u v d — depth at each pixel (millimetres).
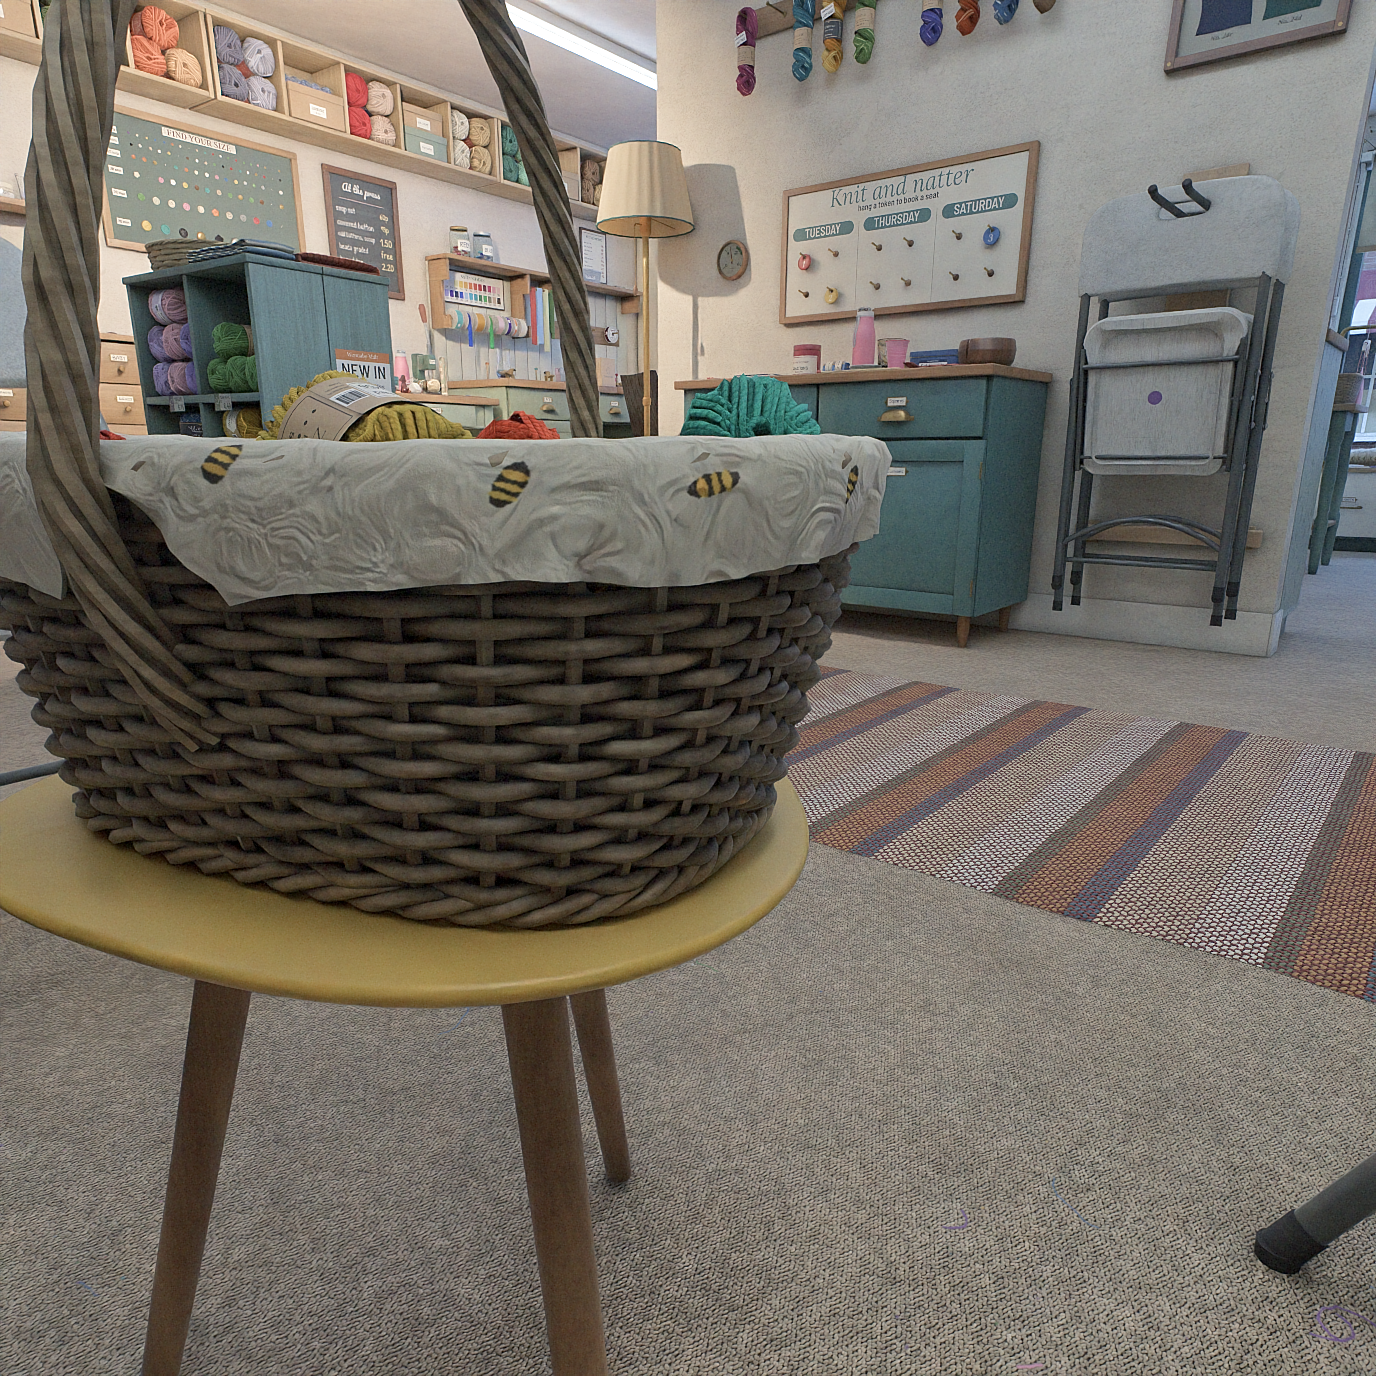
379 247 4874
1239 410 2420
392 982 331
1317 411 2703
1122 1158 800
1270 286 2559
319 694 341
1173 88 2613
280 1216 738
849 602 2971
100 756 426
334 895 376
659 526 301
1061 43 2754
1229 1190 770
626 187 3346
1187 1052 940
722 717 352
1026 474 2897
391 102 4591
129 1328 650
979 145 2933
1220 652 2775
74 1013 1000
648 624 319
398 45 4508
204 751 375
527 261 5620
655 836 366
